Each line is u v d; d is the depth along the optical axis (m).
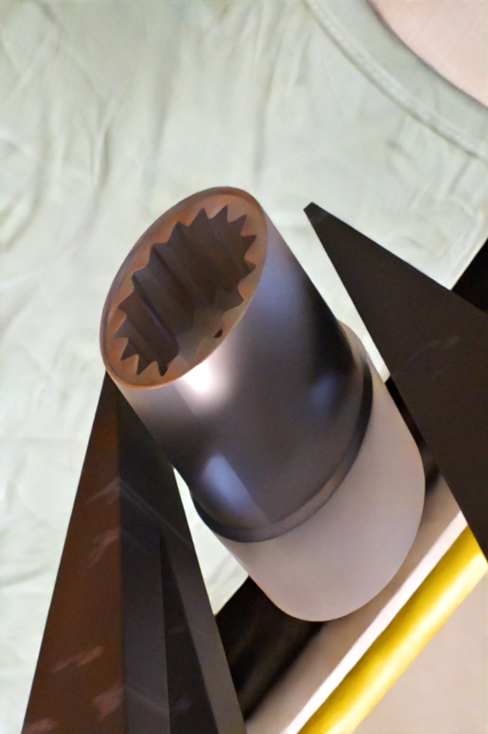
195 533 0.410
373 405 0.128
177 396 0.112
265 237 0.114
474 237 0.393
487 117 0.349
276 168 0.342
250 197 0.120
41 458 0.370
